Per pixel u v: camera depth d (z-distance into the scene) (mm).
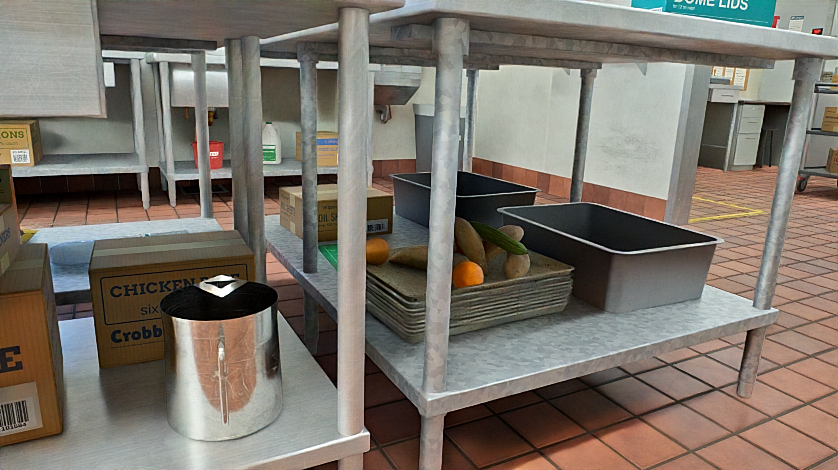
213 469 816
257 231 1409
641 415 1402
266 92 4264
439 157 884
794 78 1303
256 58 1313
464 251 1357
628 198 3716
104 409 952
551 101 4287
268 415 921
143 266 1071
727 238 3196
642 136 3580
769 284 1409
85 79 612
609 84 3778
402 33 949
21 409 844
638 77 3566
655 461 1223
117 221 3089
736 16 1216
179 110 4014
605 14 896
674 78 3340
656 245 1644
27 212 3208
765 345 1820
